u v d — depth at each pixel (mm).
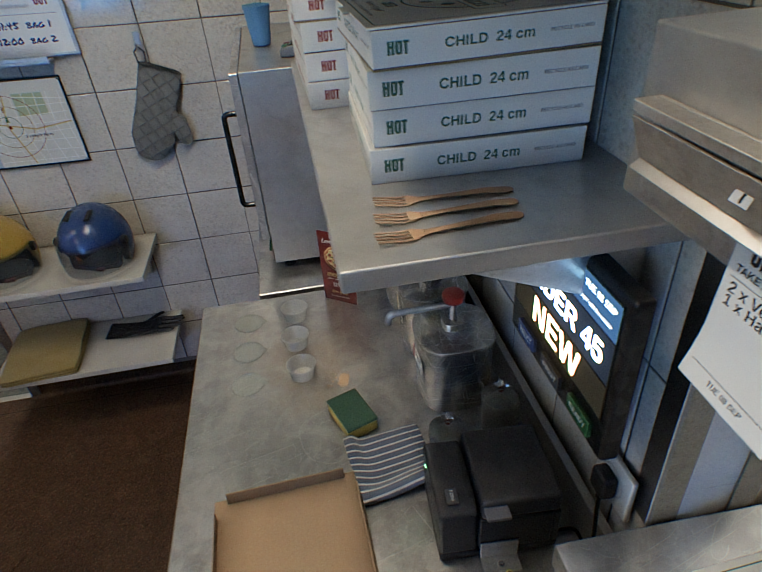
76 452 2327
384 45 591
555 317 780
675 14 575
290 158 1488
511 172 689
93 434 2401
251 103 1395
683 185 378
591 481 831
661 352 683
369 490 1009
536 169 692
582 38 630
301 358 1343
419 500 1010
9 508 2132
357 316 1465
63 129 1996
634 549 744
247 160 1472
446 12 621
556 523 889
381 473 1053
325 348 1368
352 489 1033
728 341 364
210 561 943
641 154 413
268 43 1579
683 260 617
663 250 648
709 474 739
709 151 359
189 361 2659
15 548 1997
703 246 383
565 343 761
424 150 670
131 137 2063
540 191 641
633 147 443
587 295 679
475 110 657
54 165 2070
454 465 925
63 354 2229
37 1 1777
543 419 1041
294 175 1515
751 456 727
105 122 2022
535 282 671
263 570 920
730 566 677
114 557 1940
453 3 665
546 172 682
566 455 973
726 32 351
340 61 914
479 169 693
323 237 1427
